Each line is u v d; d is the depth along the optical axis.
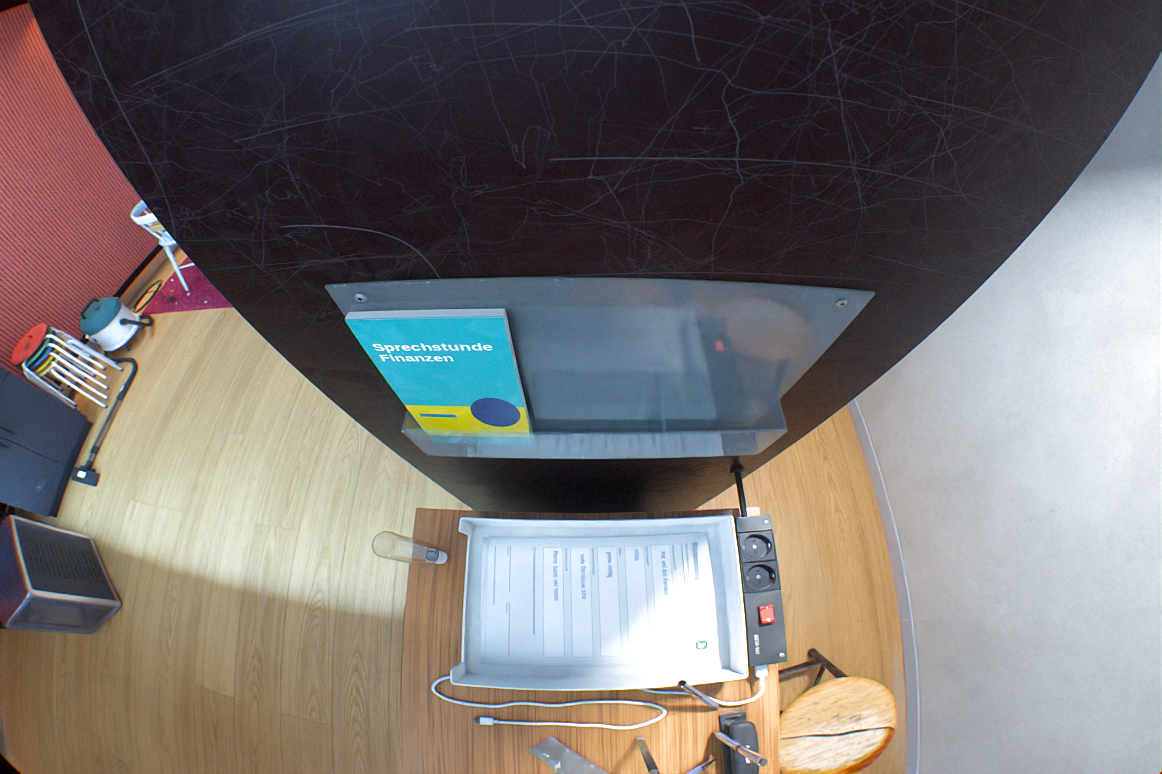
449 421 0.364
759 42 0.106
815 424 0.440
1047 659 0.506
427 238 0.196
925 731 0.752
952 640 0.855
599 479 0.634
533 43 0.110
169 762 0.557
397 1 0.089
